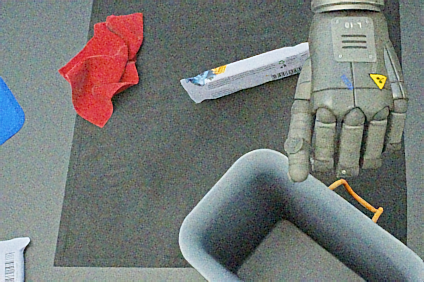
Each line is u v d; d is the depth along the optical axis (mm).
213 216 832
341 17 714
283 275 917
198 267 799
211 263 809
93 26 1104
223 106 1017
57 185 1026
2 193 1038
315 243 922
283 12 1050
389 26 1010
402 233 911
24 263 995
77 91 1045
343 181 817
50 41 1111
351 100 688
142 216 985
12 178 1043
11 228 1017
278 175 836
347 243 829
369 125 700
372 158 714
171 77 1049
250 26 1052
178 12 1084
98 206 1002
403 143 950
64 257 986
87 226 995
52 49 1105
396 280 807
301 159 695
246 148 989
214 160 992
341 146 705
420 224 911
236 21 1060
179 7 1086
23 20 1134
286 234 934
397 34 1004
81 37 1103
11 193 1035
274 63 968
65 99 1071
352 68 699
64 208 1011
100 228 990
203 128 1012
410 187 929
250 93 1016
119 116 1043
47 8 1133
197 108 1024
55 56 1100
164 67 1057
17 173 1044
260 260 929
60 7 1129
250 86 1003
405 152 946
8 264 982
